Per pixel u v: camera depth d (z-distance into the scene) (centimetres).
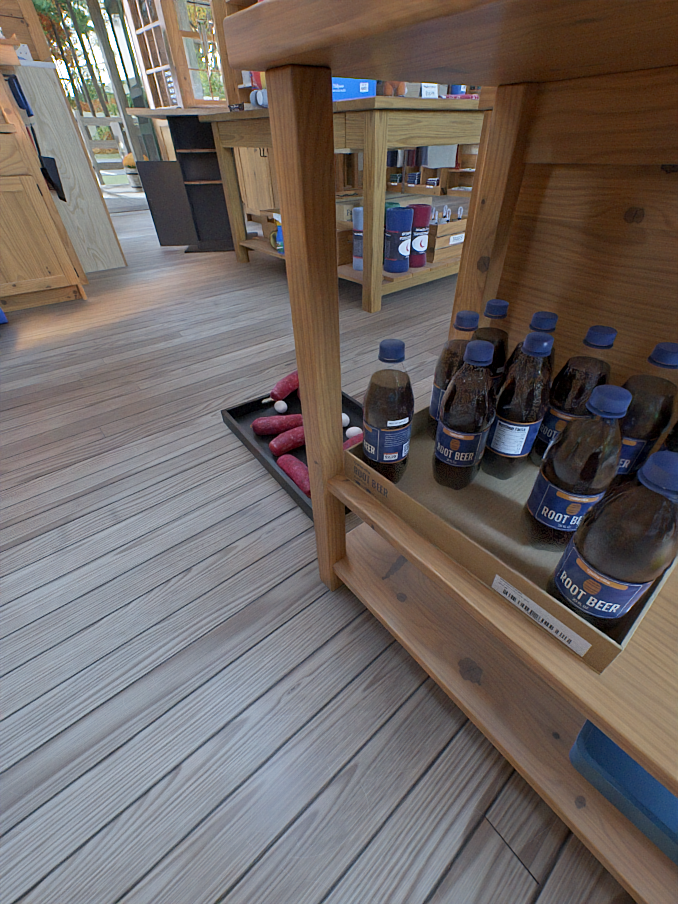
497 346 60.4
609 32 25.6
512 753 53.0
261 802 56.6
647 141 44.8
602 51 31.8
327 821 55.0
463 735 62.3
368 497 58.8
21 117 235.5
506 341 61.0
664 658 40.3
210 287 255.9
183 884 50.9
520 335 70.2
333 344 49.1
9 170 193.9
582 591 37.1
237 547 91.6
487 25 22.5
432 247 230.0
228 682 68.9
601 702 37.3
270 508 101.1
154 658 72.4
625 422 49.3
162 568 87.6
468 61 33.5
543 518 46.4
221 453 119.5
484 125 60.9
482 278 63.7
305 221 39.0
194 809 56.3
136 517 99.7
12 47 202.9
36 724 64.9
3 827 55.6
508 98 51.0
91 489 108.1
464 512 55.6
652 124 44.0
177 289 253.3
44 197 232.6
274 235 263.5
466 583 47.2
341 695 67.0
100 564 88.8
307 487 99.6
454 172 603.7
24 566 88.9
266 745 61.8
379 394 49.9
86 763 60.7
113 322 208.4
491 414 50.6
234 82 390.4
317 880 50.8
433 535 50.6
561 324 64.0
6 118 210.6
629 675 39.1
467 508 56.2
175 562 88.7
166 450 121.1
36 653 73.8
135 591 83.3
